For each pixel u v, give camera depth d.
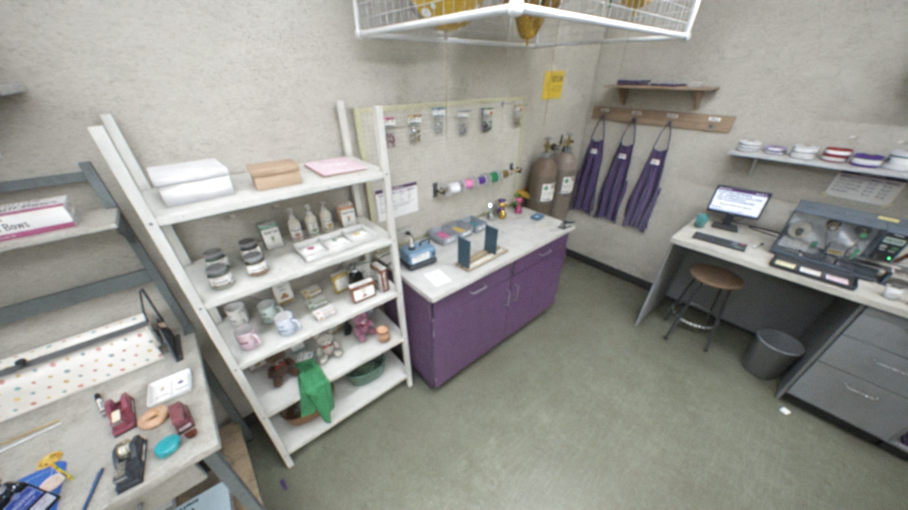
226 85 1.244
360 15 1.444
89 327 1.277
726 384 2.237
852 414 1.855
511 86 2.234
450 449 1.857
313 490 1.677
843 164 1.858
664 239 2.905
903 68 1.696
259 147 1.401
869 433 1.841
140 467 0.926
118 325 1.175
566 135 2.941
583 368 2.360
